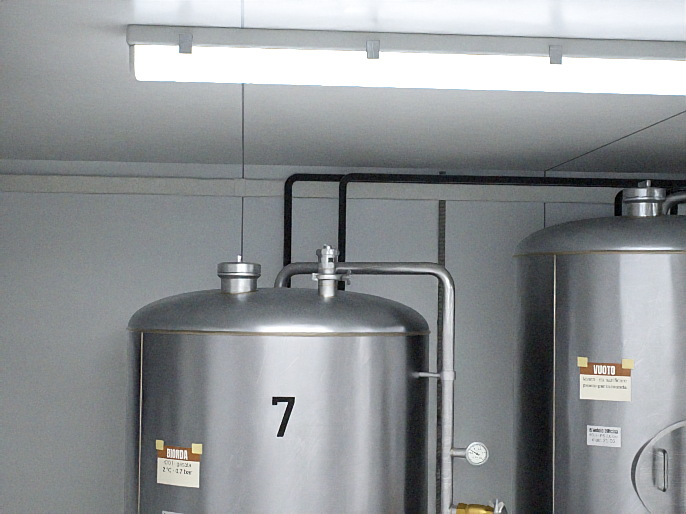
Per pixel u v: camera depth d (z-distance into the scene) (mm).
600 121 3282
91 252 4380
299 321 3360
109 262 4384
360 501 3398
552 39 2249
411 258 4476
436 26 2174
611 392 3501
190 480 3377
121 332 4378
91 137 3741
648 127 3372
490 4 2008
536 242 3748
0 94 2964
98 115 3287
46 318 4358
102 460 4355
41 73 2679
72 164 4386
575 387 3572
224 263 3537
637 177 4559
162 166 4413
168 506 3416
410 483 3550
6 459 4327
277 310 3384
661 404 3448
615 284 3509
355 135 3621
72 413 4352
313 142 3794
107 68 2611
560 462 3603
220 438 3349
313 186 4417
